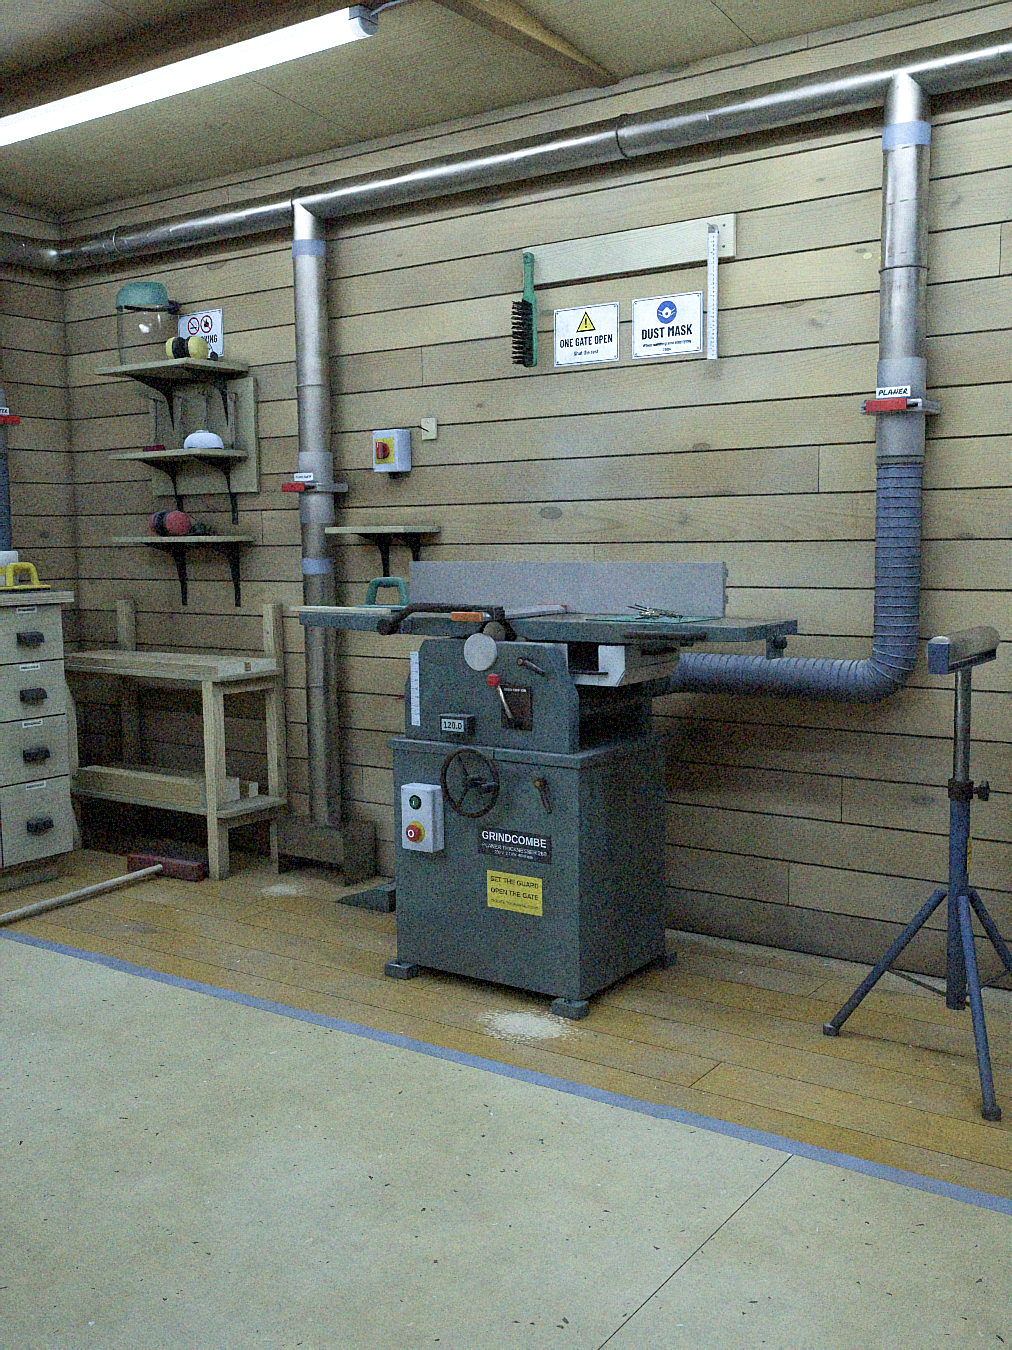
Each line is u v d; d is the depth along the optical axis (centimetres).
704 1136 228.9
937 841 305.5
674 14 298.8
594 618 292.0
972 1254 191.0
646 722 311.6
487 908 299.0
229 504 429.7
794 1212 203.2
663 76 327.0
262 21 296.1
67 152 403.4
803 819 324.3
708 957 324.9
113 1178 216.9
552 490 357.2
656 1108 240.1
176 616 449.7
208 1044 273.5
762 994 298.5
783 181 311.8
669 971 314.9
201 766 449.6
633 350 338.7
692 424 331.3
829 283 307.7
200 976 315.9
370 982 309.9
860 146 300.6
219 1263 191.1
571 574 314.2
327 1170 218.5
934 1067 257.1
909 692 305.9
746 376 321.8
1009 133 282.2
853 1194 208.4
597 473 348.6
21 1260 192.8
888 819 311.7
